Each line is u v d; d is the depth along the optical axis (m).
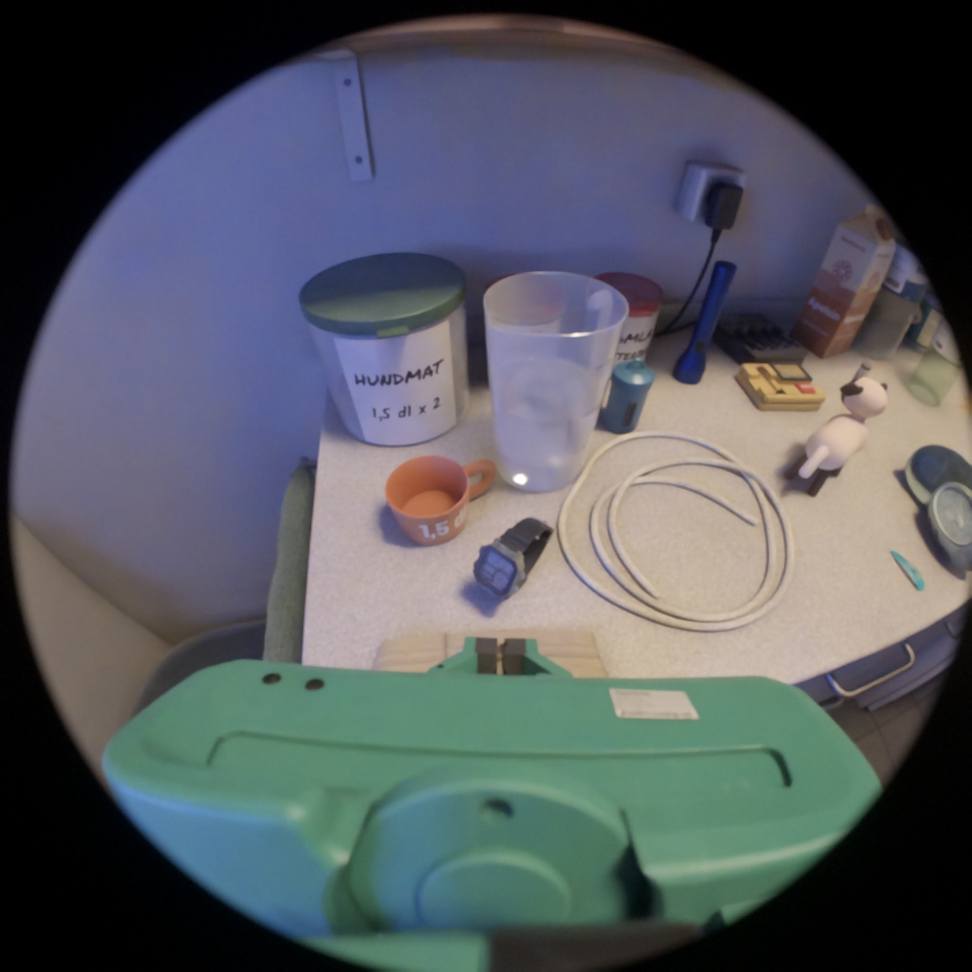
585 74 0.384
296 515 0.512
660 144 0.451
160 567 0.849
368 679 0.131
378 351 0.373
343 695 0.122
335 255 0.485
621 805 0.083
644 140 0.446
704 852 0.070
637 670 0.311
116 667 0.883
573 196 0.486
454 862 0.074
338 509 0.411
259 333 0.536
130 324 0.479
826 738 0.099
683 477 0.437
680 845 0.072
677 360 0.543
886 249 0.466
